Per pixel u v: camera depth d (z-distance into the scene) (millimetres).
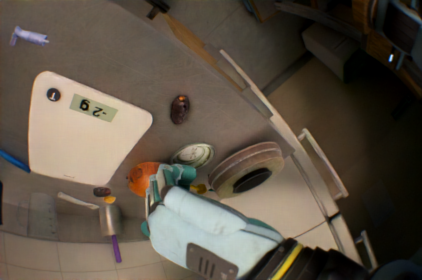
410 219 501
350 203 906
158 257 570
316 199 552
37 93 119
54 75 120
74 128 180
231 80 546
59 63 126
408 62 281
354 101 1029
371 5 198
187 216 110
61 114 156
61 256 304
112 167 275
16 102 118
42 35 88
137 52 162
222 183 437
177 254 114
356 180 918
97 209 435
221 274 93
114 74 170
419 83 260
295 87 1410
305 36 1124
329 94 1186
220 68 540
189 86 227
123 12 121
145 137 275
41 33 89
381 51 357
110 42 140
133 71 178
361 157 927
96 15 110
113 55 152
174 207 114
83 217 444
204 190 535
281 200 632
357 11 246
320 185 547
